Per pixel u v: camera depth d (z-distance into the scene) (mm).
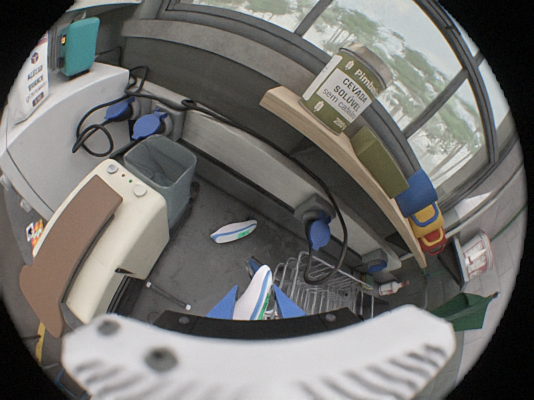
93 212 100
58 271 50
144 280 239
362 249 434
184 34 161
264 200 457
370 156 176
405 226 210
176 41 173
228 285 347
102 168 137
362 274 623
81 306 60
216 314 112
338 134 187
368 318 698
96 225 97
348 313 72
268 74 212
